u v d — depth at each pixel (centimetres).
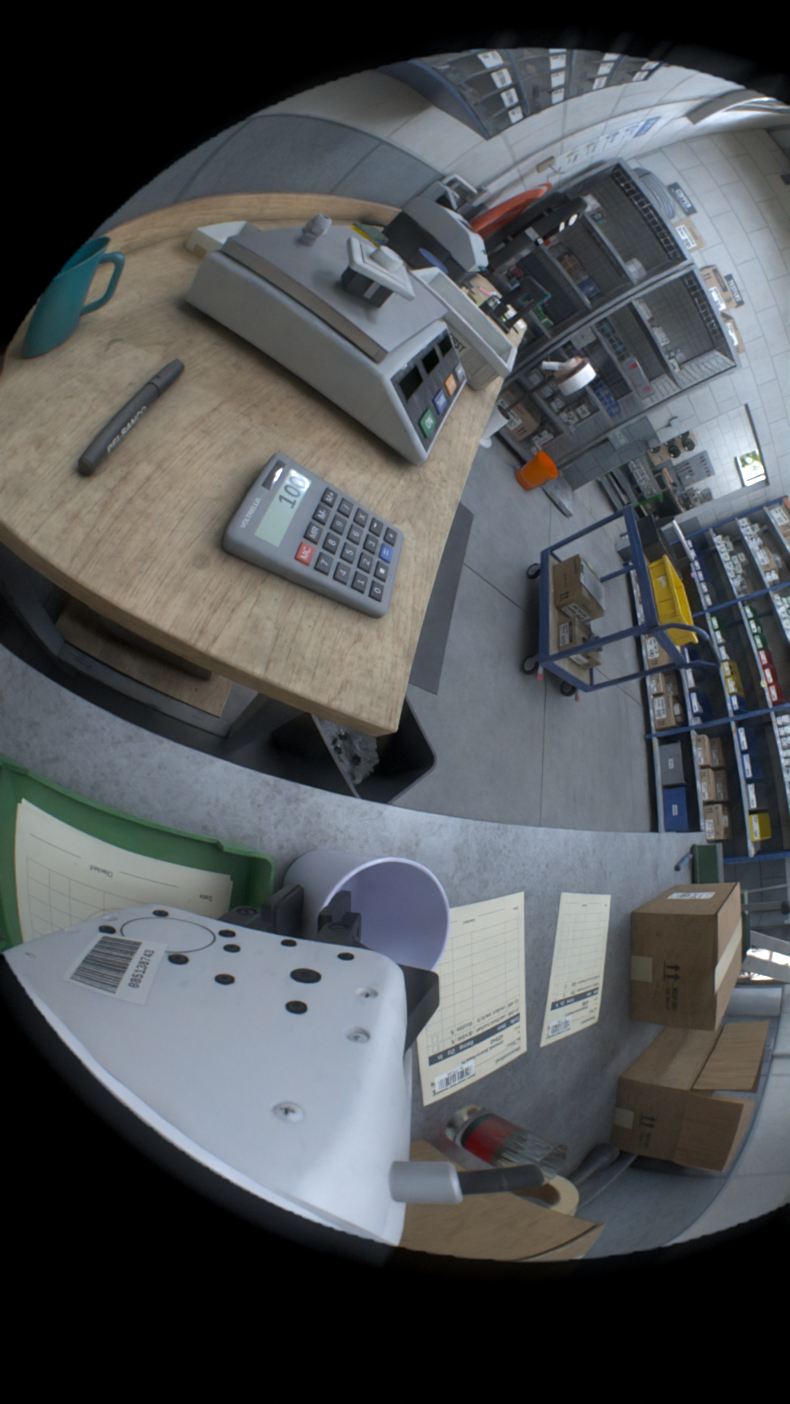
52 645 29.8
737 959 50.6
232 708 78.5
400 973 7.5
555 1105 23.4
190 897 12.1
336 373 24.9
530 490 279.2
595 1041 33.5
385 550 29.2
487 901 30.2
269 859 14.0
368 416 29.5
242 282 14.2
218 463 18.8
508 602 204.4
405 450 33.5
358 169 21.9
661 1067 34.4
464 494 199.8
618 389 260.2
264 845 17.5
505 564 213.8
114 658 44.0
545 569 211.9
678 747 301.4
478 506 208.4
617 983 42.0
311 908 12.2
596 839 49.2
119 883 8.9
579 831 46.3
